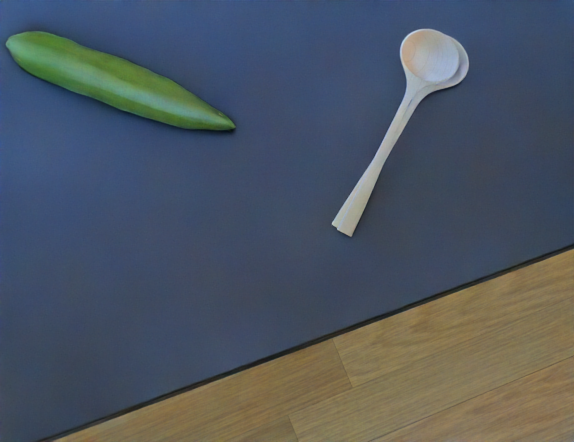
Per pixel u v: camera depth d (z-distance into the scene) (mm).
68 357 995
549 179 1023
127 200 1021
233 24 1052
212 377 992
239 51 1047
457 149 1028
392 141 1017
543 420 1687
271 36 1049
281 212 1018
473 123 1033
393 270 1008
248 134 1032
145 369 993
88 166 1027
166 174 1025
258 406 1692
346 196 1021
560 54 1045
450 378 1699
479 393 1695
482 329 1712
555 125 1032
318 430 1686
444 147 1029
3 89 1041
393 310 1002
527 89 1039
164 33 1050
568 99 1037
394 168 1025
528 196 1020
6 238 1015
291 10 1054
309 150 1029
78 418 985
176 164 1027
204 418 1690
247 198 1021
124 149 1030
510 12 1053
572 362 1702
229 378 1700
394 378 1699
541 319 1715
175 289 1006
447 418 1688
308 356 1706
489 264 1009
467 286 1017
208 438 1684
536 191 1021
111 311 1003
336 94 1039
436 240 1013
